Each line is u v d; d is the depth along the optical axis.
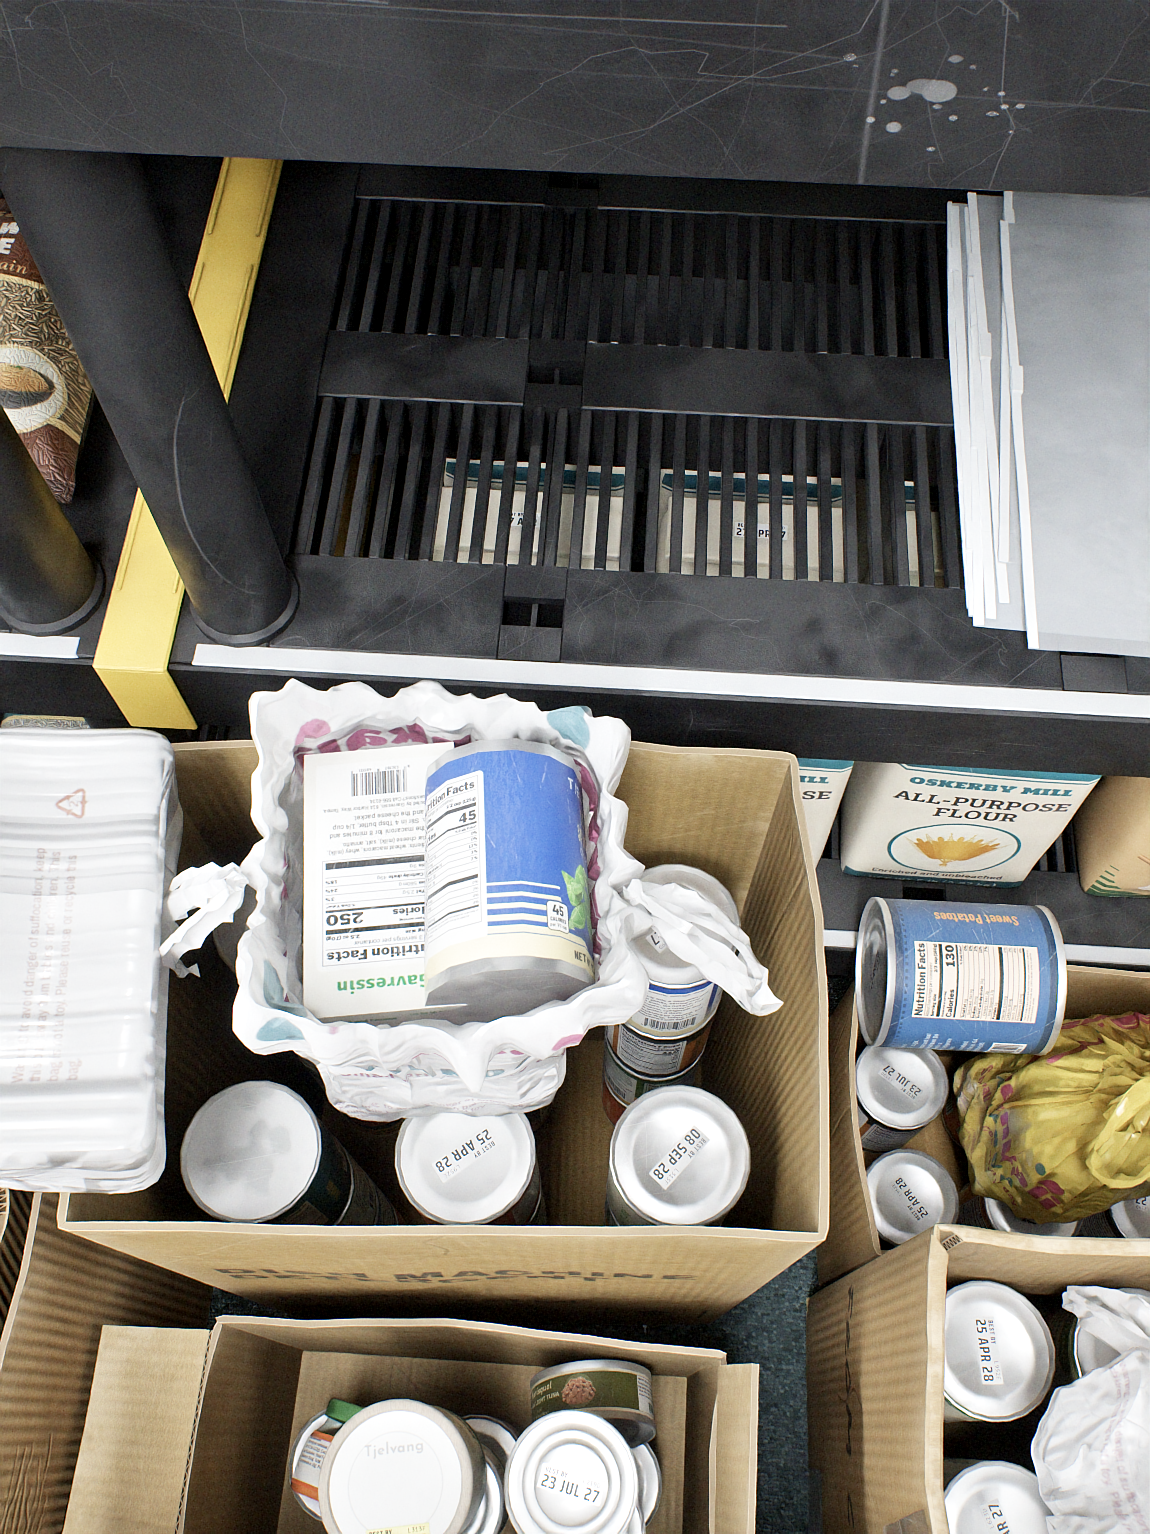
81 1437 0.858
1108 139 0.384
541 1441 0.767
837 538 0.925
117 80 0.388
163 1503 0.803
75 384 0.749
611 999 0.491
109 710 0.746
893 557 0.737
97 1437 0.833
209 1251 0.666
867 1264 0.883
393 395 0.777
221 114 0.396
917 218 0.838
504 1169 0.723
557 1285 0.821
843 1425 0.900
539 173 0.856
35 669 0.709
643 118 0.388
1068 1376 0.798
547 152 0.400
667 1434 1.071
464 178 0.854
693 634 0.705
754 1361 1.101
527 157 0.402
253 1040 0.504
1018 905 0.942
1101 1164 0.835
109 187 0.457
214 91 0.389
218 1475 0.878
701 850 0.816
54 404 0.734
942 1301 0.700
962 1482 0.758
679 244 0.871
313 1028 0.496
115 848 0.580
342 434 0.765
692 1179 0.721
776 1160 0.744
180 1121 0.789
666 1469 1.060
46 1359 0.795
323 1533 1.041
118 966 0.558
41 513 0.644
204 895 0.570
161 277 0.500
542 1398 0.919
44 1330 0.788
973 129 0.384
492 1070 0.583
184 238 0.832
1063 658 0.698
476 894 0.516
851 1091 0.959
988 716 0.688
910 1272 0.750
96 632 0.707
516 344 0.793
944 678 0.693
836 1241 1.036
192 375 0.544
